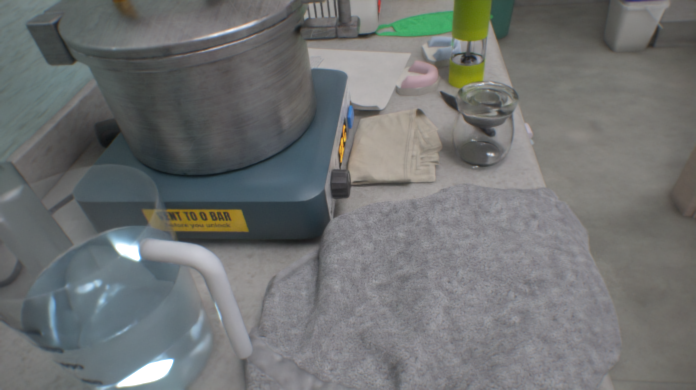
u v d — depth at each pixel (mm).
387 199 503
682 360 1228
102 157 480
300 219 428
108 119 633
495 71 697
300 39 434
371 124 575
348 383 347
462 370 336
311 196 415
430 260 394
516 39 2775
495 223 418
